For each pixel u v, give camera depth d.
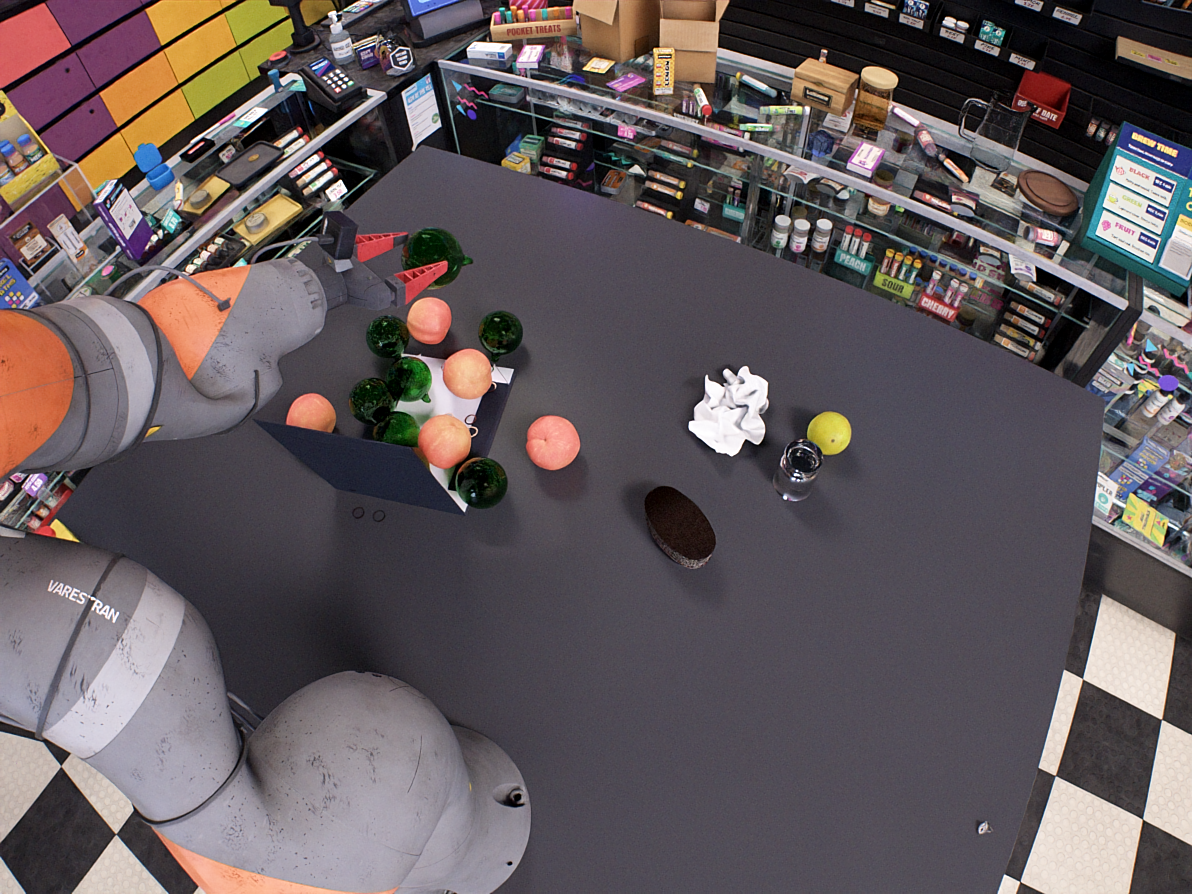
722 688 0.888
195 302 0.600
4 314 0.341
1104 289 1.113
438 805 0.502
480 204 1.453
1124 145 1.095
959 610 0.921
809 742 0.841
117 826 1.499
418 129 1.738
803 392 1.142
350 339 1.257
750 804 0.803
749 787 0.815
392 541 1.028
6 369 0.311
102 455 0.457
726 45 2.887
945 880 0.723
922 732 0.833
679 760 0.840
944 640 0.899
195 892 1.417
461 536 1.028
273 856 0.402
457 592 0.980
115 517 1.070
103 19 2.360
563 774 0.838
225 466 1.117
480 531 1.032
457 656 0.929
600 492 1.058
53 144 2.447
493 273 1.330
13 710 0.320
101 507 1.082
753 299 1.262
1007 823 0.752
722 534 1.010
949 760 0.808
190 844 0.378
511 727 0.873
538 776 0.837
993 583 0.938
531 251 1.360
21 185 1.068
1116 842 1.357
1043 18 1.985
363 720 0.481
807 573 0.969
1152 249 1.100
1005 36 2.125
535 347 1.221
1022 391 1.125
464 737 0.818
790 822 0.787
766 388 1.105
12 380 0.314
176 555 1.027
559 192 1.461
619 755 0.848
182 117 2.984
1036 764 0.789
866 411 1.116
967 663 0.878
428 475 0.881
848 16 2.453
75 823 1.496
